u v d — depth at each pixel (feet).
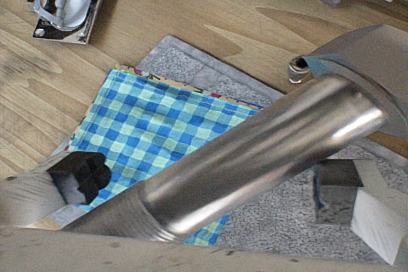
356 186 0.236
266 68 0.873
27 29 1.061
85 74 0.992
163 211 0.271
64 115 0.988
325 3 0.822
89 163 0.332
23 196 0.295
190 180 0.270
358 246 0.757
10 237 0.180
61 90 1.002
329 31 0.851
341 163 0.270
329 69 0.273
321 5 0.864
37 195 0.304
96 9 0.959
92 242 0.170
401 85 0.221
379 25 0.239
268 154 0.257
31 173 0.303
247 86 0.862
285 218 0.800
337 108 0.249
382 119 0.255
